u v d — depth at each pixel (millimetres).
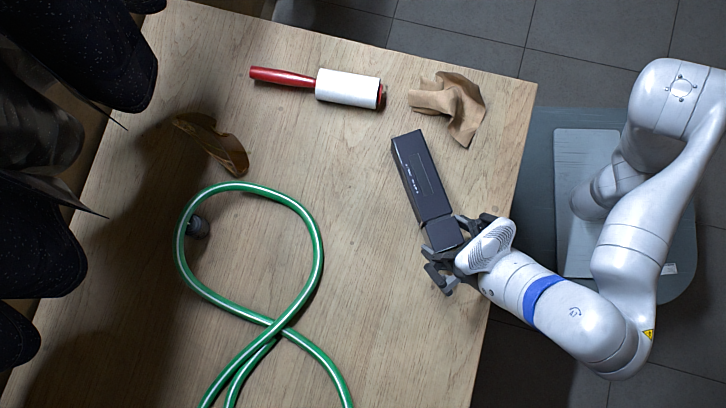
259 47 1078
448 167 1030
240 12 1593
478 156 1033
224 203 1022
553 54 1858
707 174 1777
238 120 1051
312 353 957
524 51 1861
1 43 736
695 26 1869
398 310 983
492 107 1051
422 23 1884
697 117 736
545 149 1490
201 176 1032
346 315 982
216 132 998
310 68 1069
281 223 1014
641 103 758
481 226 920
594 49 1859
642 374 1668
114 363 972
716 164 1783
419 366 965
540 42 1866
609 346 634
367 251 1003
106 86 766
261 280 995
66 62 706
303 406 955
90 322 986
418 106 1031
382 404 954
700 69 746
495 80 1061
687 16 1876
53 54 691
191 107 1057
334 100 1026
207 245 1008
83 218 1020
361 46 1077
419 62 1069
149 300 991
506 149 1035
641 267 670
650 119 763
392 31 1880
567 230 1439
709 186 1770
